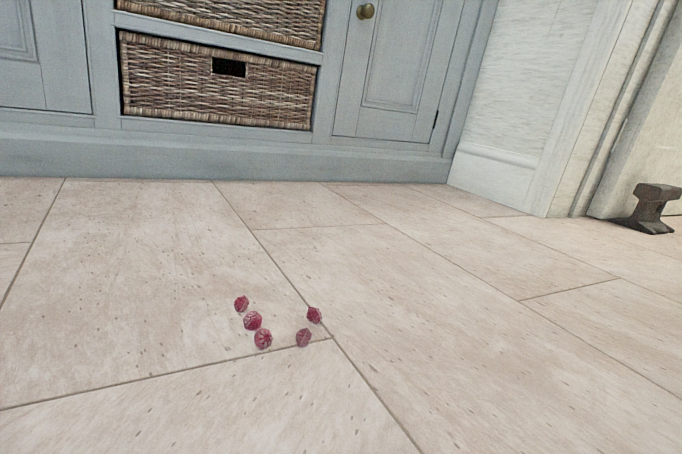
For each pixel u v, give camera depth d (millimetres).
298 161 956
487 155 1093
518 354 381
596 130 909
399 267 545
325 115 955
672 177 1109
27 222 518
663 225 1006
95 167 752
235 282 440
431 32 1005
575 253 722
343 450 250
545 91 948
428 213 853
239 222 631
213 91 824
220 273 456
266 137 907
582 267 653
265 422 262
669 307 542
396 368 335
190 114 817
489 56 1087
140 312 361
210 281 434
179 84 788
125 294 386
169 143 801
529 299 505
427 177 1189
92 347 308
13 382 265
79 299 368
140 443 235
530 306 485
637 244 846
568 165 915
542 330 432
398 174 1128
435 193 1071
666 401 343
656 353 419
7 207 557
